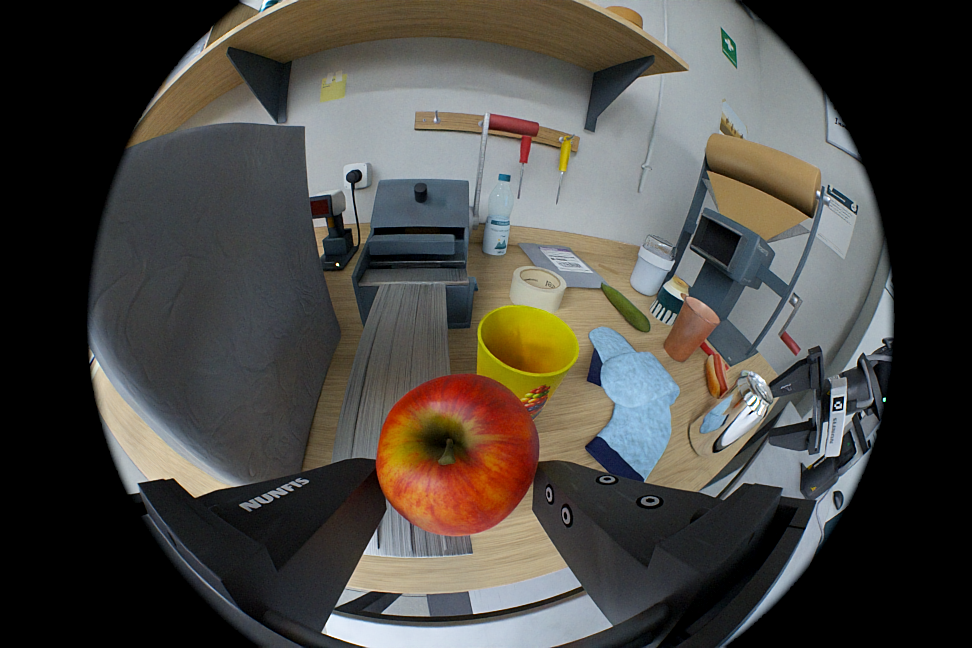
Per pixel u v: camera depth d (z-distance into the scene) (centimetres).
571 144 53.4
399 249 33.5
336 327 28.9
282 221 15.2
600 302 49.3
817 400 7.7
